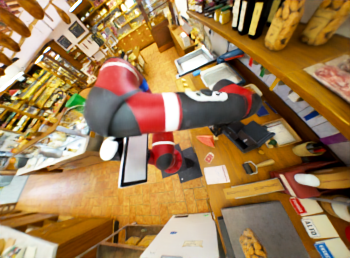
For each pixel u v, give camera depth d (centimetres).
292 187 35.5
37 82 493.4
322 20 23.4
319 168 39.5
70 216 191.2
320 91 22.4
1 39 125.0
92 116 14.2
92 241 108.5
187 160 110.9
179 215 120.0
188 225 92.3
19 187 371.5
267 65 33.2
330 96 21.1
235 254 36.9
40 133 124.6
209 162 64.8
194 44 147.8
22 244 97.2
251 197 48.4
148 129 17.5
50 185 274.6
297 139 50.1
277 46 31.3
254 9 33.1
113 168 204.7
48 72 462.3
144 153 44.6
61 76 489.3
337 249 29.9
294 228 33.8
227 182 55.9
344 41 24.7
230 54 72.3
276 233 35.1
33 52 401.9
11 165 316.9
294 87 26.7
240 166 56.9
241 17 39.5
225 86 33.8
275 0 32.9
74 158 163.2
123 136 17.3
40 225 161.4
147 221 134.6
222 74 86.8
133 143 39.2
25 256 85.3
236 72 83.0
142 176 39.0
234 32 47.7
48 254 77.8
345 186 26.5
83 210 185.6
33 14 114.9
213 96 20.2
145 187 159.7
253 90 72.7
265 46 35.9
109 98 14.6
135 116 15.4
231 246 39.8
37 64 407.1
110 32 397.4
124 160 32.5
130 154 36.0
